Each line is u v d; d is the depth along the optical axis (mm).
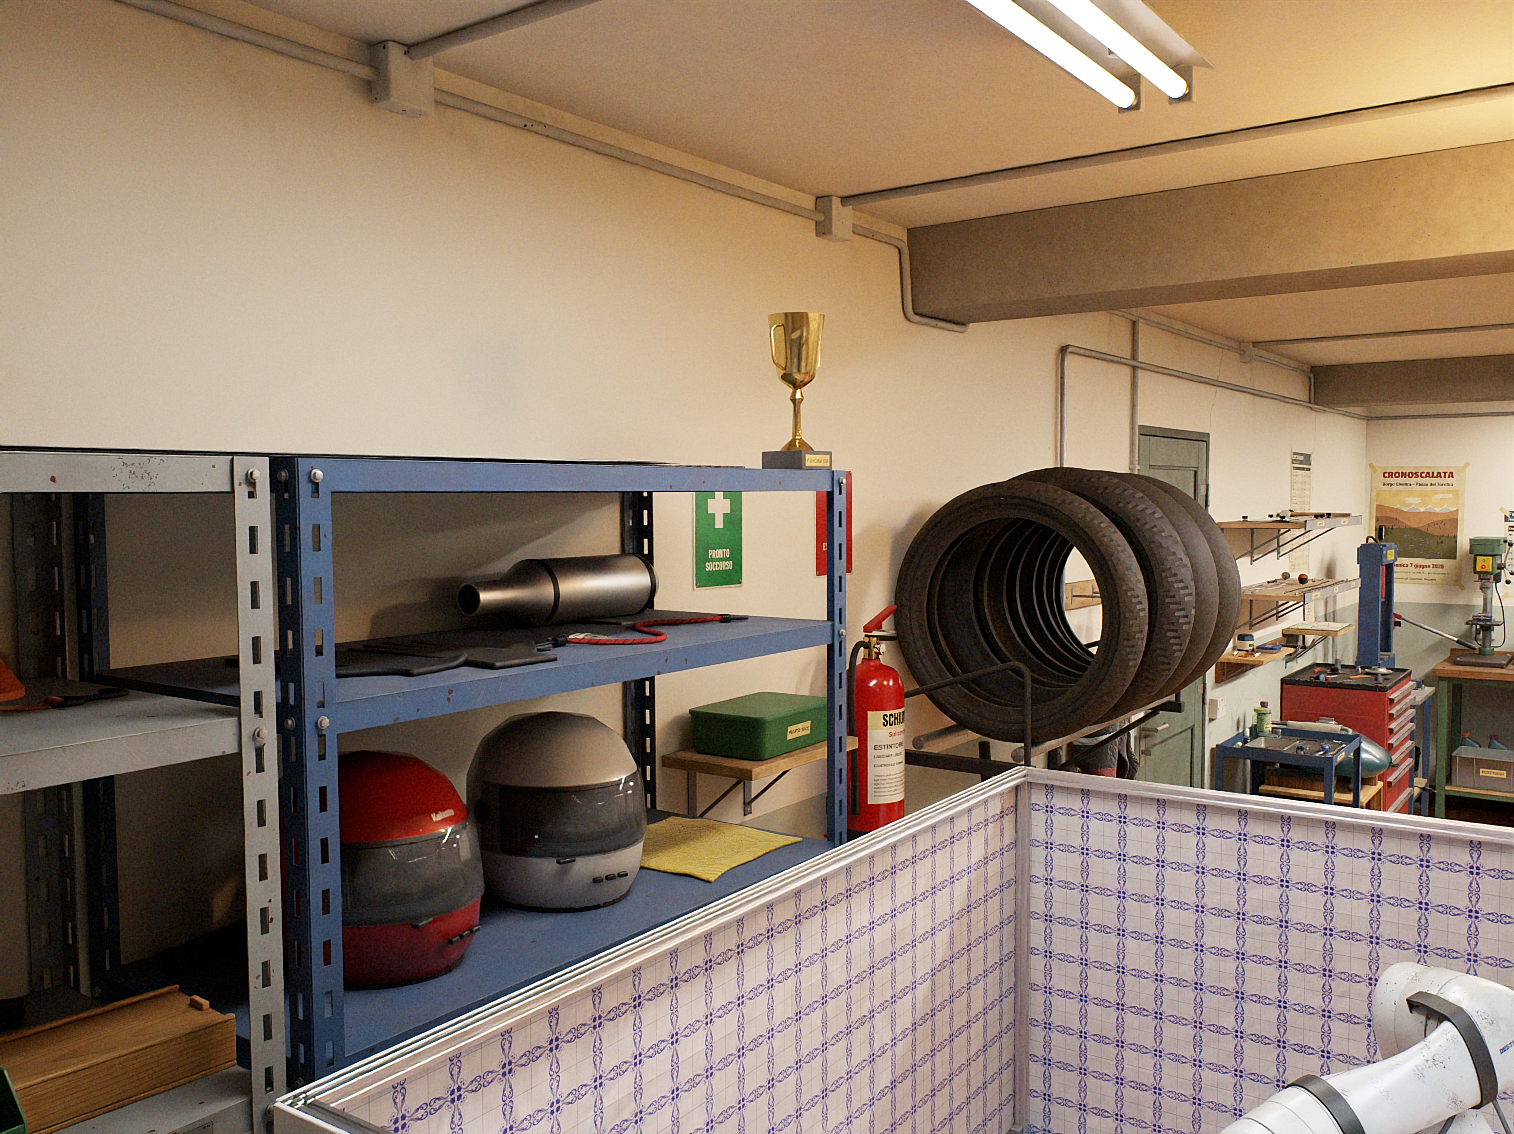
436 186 1881
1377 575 6548
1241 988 2055
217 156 1599
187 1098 1181
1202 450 4990
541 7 1617
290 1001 1250
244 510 1155
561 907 1698
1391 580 6854
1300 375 6244
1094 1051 2205
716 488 1732
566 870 1675
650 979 1410
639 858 1764
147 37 1521
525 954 1547
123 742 1075
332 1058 1263
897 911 1888
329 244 1735
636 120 2143
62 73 1443
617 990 1364
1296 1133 961
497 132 1974
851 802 2696
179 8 1528
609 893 1714
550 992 1250
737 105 2064
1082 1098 2222
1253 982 2044
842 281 2801
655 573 2129
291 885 1238
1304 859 1989
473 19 1686
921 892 1951
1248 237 2565
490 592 1836
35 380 1429
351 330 1768
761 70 1895
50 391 1443
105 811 1500
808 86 1971
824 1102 1729
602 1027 1345
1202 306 4325
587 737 1738
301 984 1237
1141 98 1781
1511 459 7185
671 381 2334
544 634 1843
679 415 2356
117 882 1514
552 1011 1281
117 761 1071
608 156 2180
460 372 1929
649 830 2097
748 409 2531
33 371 1427
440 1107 1163
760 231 2546
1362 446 7542
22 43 1407
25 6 1409
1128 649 2673
